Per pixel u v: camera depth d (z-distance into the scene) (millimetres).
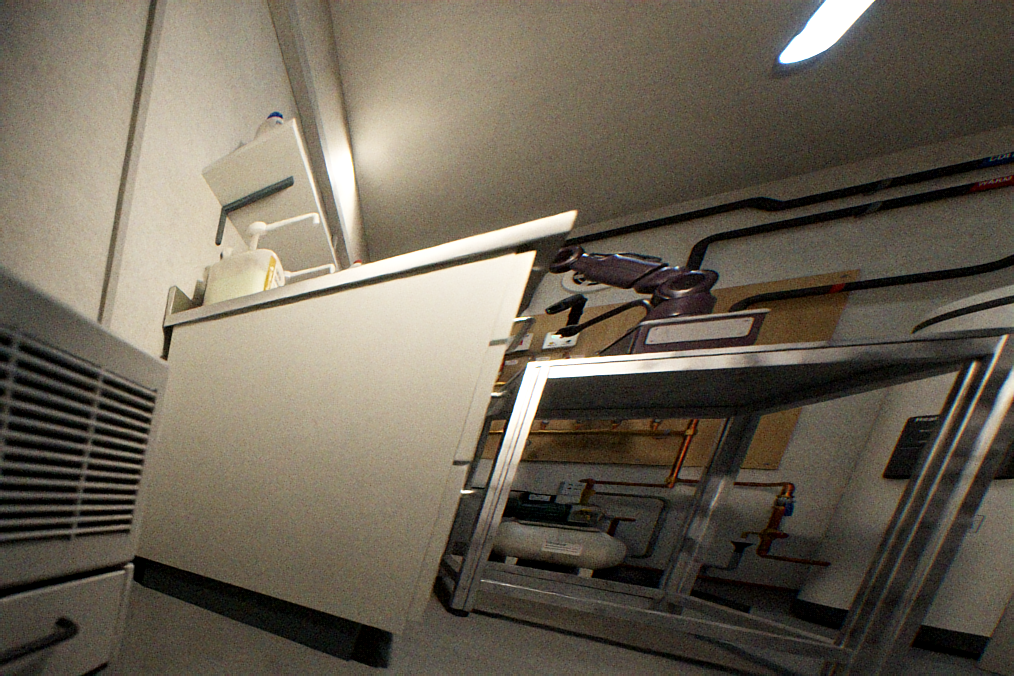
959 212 1294
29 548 307
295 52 973
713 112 1302
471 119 1412
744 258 1565
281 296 664
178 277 853
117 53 598
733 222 1585
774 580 1499
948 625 1048
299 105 1105
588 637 854
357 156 1615
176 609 749
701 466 1610
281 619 666
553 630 879
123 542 410
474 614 944
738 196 1579
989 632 1003
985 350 549
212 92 800
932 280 1287
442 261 517
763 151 1415
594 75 1232
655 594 1022
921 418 1129
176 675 498
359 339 589
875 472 1213
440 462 519
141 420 384
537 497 1763
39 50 504
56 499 317
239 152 770
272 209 914
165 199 761
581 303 1262
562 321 1889
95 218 637
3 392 256
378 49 1224
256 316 704
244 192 870
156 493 852
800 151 1400
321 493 619
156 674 495
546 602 820
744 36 1097
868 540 1190
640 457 1717
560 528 1707
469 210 1841
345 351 602
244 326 720
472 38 1169
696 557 981
